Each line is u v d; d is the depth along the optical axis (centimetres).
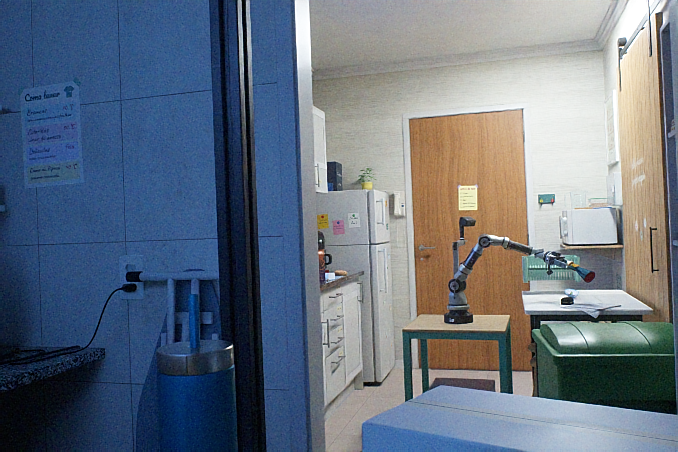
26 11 180.0
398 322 515.4
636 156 331.8
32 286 179.4
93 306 173.5
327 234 469.4
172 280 157.7
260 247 159.4
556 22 425.1
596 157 472.5
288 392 157.3
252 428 76.0
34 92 179.0
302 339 155.3
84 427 174.4
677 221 179.7
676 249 179.7
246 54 78.9
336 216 467.4
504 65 491.4
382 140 519.0
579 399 198.3
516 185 489.1
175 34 166.2
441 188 505.5
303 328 155.6
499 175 492.7
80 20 174.7
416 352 510.2
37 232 178.9
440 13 398.6
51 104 177.3
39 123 178.5
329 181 496.9
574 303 324.1
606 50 453.6
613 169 446.6
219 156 77.2
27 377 144.3
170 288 157.4
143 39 169.0
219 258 77.3
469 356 499.3
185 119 165.4
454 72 502.4
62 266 176.4
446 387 57.4
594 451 39.4
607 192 470.4
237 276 76.5
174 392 54.6
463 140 500.5
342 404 417.2
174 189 166.3
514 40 464.3
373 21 409.3
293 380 155.9
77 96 174.9
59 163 176.6
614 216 421.7
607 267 470.4
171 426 54.7
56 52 177.0
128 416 170.4
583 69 475.0
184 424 54.4
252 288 78.6
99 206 172.9
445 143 504.5
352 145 526.3
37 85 178.8
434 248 501.2
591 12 406.8
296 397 155.7
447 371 498.8
